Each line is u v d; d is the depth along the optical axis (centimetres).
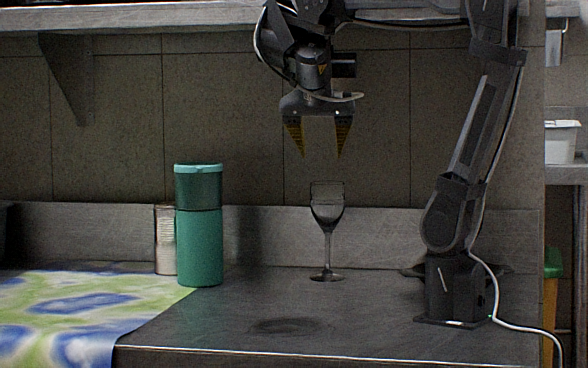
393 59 188.0
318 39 156.5
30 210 205.7
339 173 192.3
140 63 200.0
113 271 191.4
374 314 155.4
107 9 171.9
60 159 205.9
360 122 190.5
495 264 178.3
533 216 181.9
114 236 201.7
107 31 199.7
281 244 193.6
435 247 146.9
